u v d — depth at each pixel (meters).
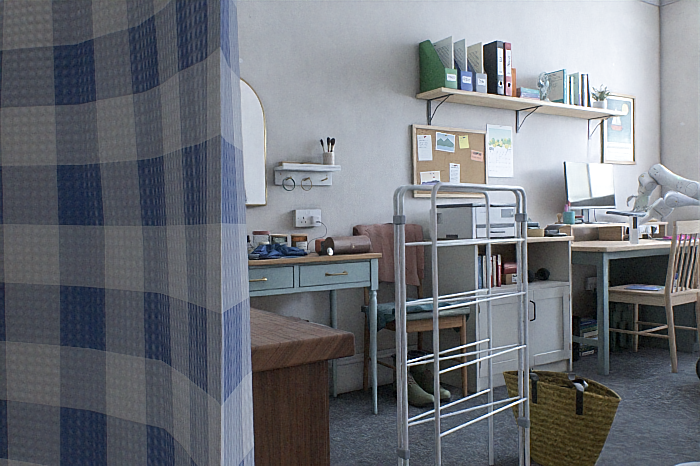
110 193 0.088
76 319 0.092
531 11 4.133
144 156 0.084
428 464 2.317
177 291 0.076
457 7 3.768
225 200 0.066
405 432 1.845
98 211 0.090
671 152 4.917
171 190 0.077
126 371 0.087
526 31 4.108
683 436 2.556
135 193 0.085
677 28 4.848
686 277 4.098
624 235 4.732
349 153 3.347
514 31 4.045
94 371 0.090
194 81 0.070
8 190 0.096
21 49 0.095
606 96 4.355
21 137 0.095
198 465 0.069
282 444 0.594
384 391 3.321
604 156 4.553
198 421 0.069
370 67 3.418
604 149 4.552
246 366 0.074
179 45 0.073
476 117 3.864
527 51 4.115
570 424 2.162
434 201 1.729
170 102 0.076
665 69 4.937
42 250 0.094
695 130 4.756
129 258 0.086
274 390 0.589
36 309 0.094
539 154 4.190
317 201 3.240
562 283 3.624
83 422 0.091
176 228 0.076
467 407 3.009
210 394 0.065
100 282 0.090
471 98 3.629
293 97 3.157
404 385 1.842
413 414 2.917
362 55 3.388
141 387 0.085
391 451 2.455
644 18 4.851
